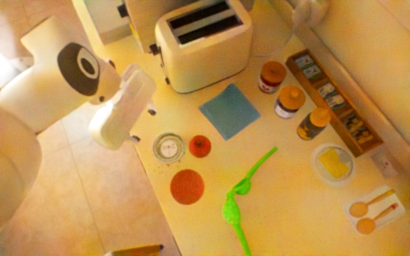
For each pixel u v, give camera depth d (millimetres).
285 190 731
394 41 630
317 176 732
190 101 838
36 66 430
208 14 760
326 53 831
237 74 874
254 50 910
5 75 1628
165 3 743
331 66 835
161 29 707
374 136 754
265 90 821
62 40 461
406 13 573
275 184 738
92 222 1538
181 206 718
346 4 707
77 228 1526
